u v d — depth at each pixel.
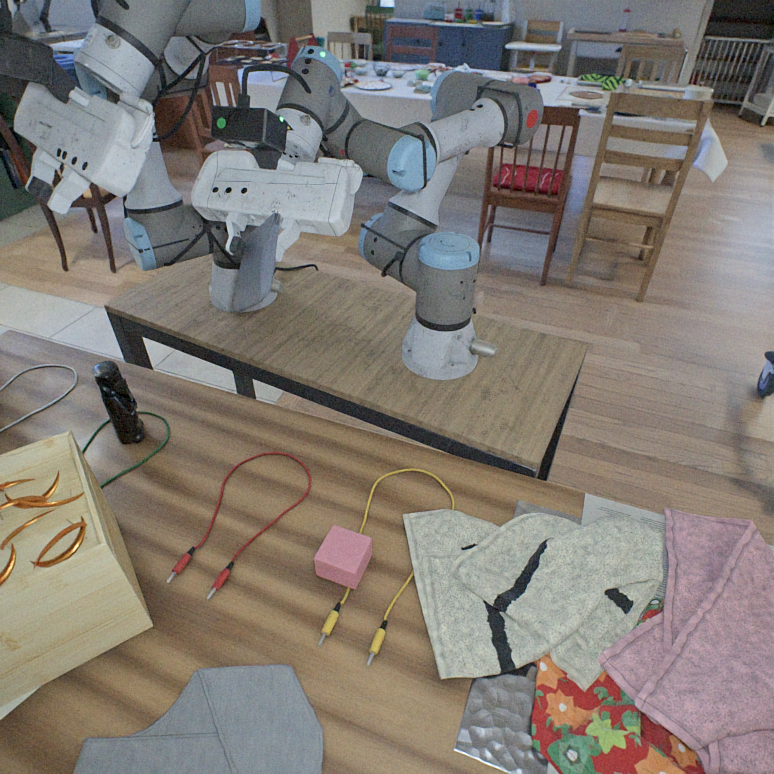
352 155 0.697
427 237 0.795
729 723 0.460
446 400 0.825
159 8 0.517
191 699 0.507
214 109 0.557
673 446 1.976
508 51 5.175
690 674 0.499
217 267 0.986
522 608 0.541
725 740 0.467
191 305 1.031
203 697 0.509
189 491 0.704
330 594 0.595
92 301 2.721
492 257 3.155
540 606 0.548
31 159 3.633
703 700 0.473
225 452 0.758
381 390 0.841
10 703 0.503
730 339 2.525
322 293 1.071
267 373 0.908
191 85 0.813
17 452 0.553
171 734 0.484
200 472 0.729
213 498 0.695
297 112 0.631
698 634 0.538
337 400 0.860
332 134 0.694
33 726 0.489
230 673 0.523
